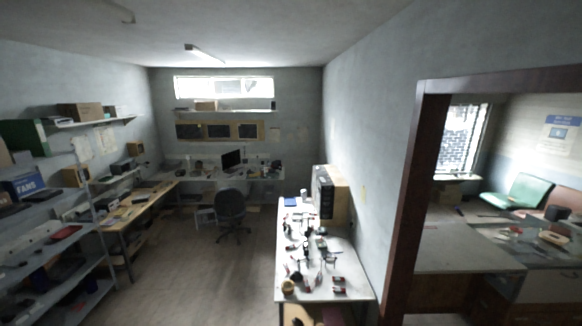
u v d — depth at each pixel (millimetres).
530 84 575
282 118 4058
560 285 1637
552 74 528
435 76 953
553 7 534
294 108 4007
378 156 1541
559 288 1646
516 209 3375
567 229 1988
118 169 2807
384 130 1445
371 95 1657
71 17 1322
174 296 2388
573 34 497
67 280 1979
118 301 2332
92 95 2673
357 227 2003
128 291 2450
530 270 1587
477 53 745
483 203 4403
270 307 2263
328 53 2510
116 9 1113
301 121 4083
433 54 965
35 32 1641
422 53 1042
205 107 3757
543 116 3424
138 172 3500
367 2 1113
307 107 4007
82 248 2526
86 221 2321
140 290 2462
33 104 2044
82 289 2266
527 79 582
